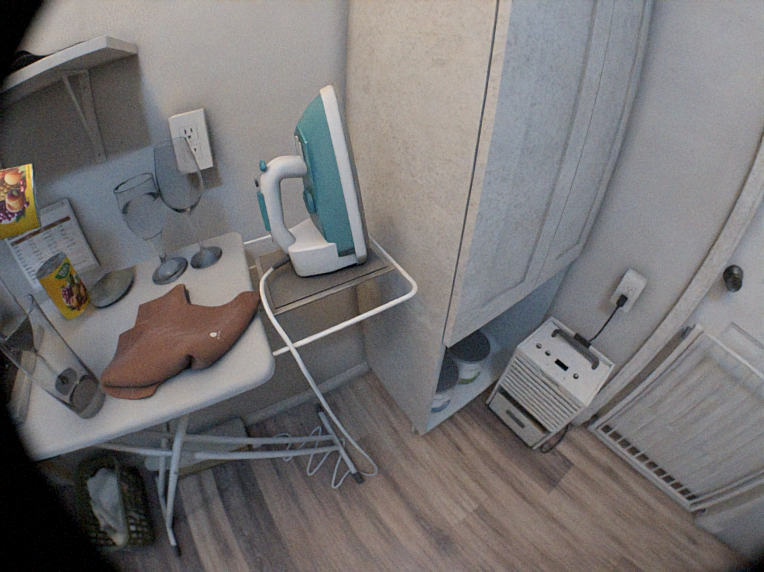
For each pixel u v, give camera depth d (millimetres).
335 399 1078
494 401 1033
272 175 340
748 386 488
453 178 379
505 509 739
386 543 611
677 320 618
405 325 669
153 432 375
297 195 636
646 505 656
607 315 832
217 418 762
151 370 210
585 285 881
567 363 790
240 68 408
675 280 619
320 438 854
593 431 986
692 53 409
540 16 253
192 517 481
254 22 374
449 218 412
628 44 435
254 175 541
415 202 473
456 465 893
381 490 781
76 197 268
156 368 214
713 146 452
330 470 814
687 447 674
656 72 504
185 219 471
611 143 607
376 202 596
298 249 406
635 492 719
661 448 778
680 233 583
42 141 171
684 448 686
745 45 292
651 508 637
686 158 520
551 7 264
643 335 731
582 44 339
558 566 522
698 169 502
